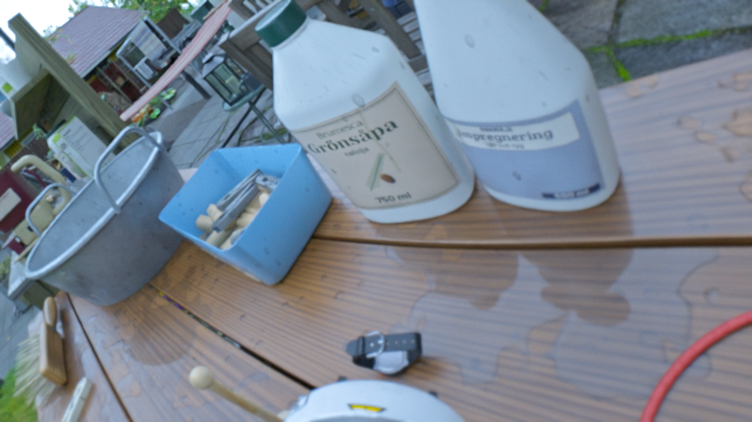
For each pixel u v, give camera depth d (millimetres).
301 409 92
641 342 59
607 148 104
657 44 502
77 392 324
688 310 51
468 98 151
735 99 67
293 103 235
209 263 400
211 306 328
